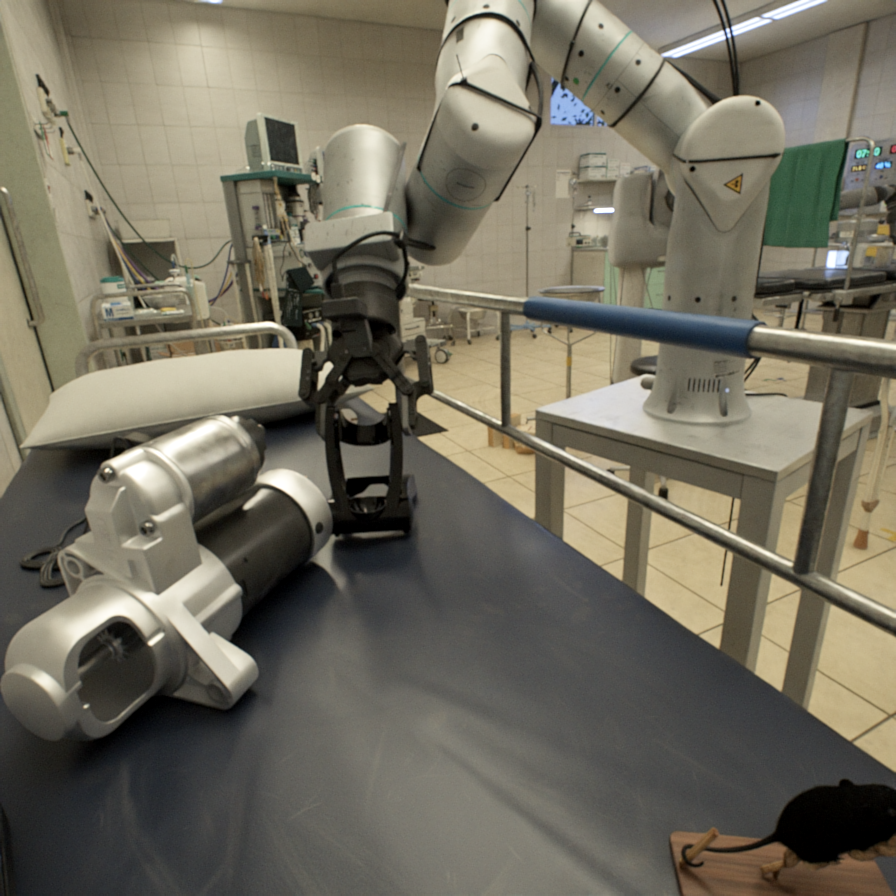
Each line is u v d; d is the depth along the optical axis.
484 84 0.568
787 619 1.671
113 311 2.721
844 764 0.323
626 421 0.875
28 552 0.603
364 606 0.484
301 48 5.104
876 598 1.743
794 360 0.373
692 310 0.812
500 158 0.572
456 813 0.307
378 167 0.639
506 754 0.340
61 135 3.194
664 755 0.333
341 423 0.591
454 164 0.585
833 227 6.631
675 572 1.926
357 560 0.554
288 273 3.684
